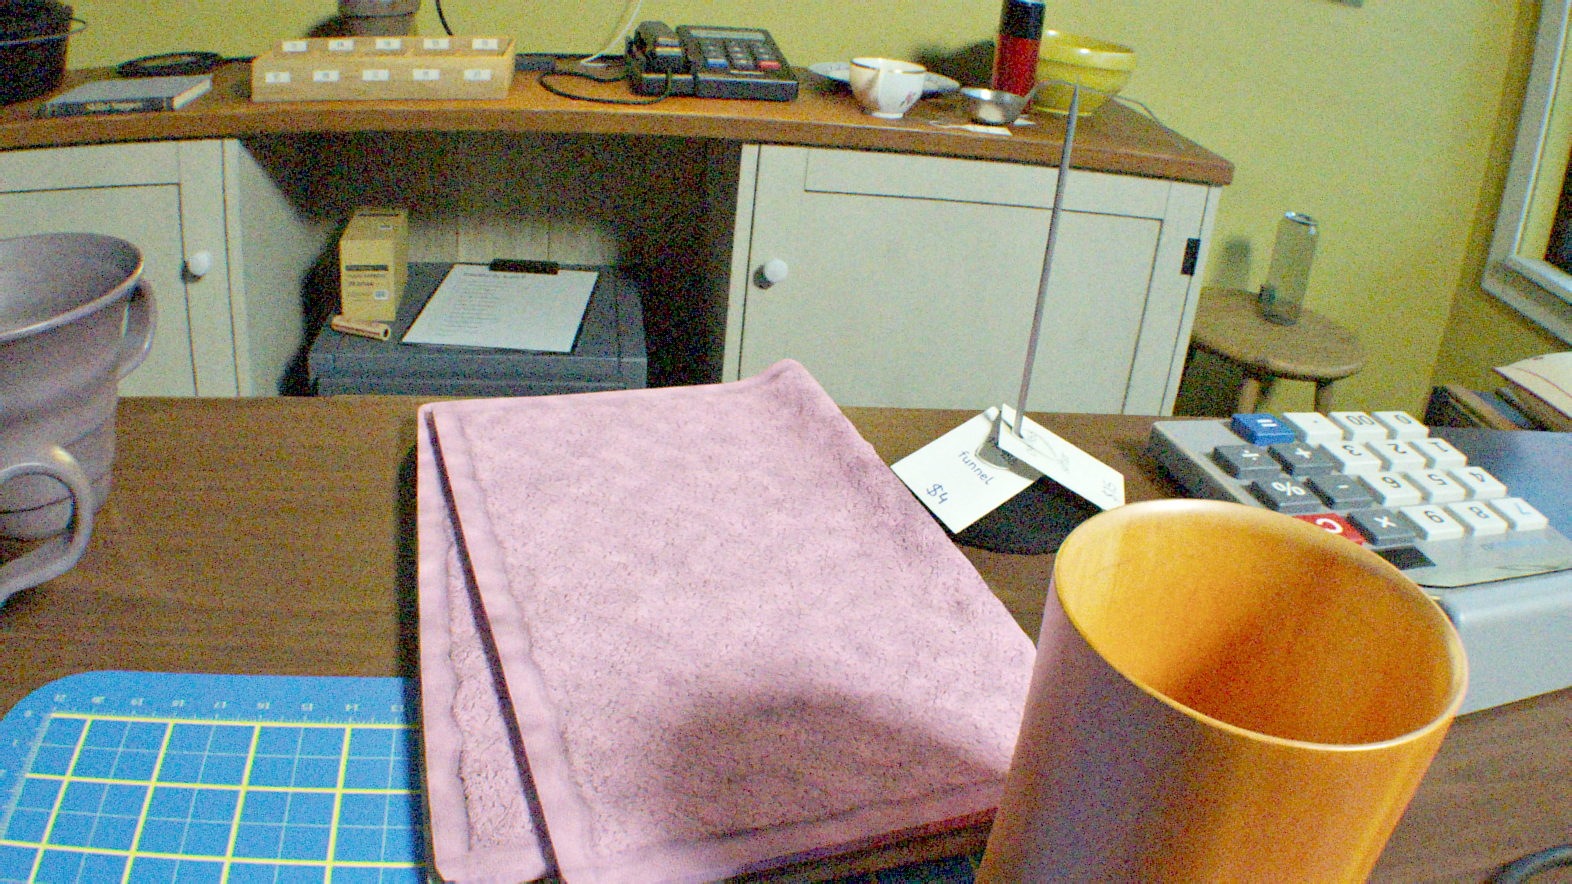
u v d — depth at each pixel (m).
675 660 0.316
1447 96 1.861
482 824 0.262
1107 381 1.570
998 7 1.690
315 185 1.624
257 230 1.353
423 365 1.412
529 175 1.678
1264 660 0.242
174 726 0.286
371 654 0.332
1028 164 1.404
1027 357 0.425
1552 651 0.351
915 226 1.426
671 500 0.398
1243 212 1.910
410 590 0.362
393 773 0.286
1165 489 0.479
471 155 1.648
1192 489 0.465
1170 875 0.185
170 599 0.339
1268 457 0.458
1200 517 0.234
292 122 1.218
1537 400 1.334
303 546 0.376
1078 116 1.567
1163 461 0.485
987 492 0.423
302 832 0.262
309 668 0.322
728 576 0.360
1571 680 0.365
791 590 0.356
